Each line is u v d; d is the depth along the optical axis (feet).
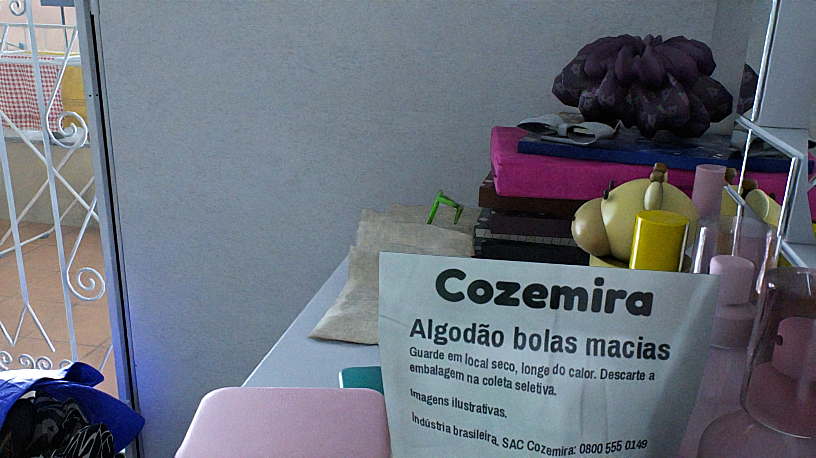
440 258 0.808
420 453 0.868
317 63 3.469
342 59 3.439
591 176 2.148
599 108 2.323
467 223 2.878
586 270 0.790
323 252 3.775
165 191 3.848
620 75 2.241
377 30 3.364
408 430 0.872
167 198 3.858
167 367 4.204
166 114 3.708
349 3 3.351
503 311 0.817
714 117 2.351
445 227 2.566
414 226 2.412
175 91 3.659
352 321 1.938
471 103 3.383
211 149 3.719
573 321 0.809
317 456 1.093
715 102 2.319
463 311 0.823
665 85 2.232
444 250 2.189
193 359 4.150
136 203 3.905
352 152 3.573
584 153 2.201
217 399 1.240
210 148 3.718
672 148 2.217
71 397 3.823
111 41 3.643
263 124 3.620
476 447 0.829
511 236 2.312
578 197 2.174
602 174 2.143
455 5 3.261
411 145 3.503
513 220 2.231
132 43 3.624
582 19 3.174
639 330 0.803
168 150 3.769
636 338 0.806
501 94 3.343
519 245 2.282
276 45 3.482
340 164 3.605
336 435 1.148
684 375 0.812
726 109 2.326
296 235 3.775
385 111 3.476
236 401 1.236
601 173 2.143
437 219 2.906
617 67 2.238
